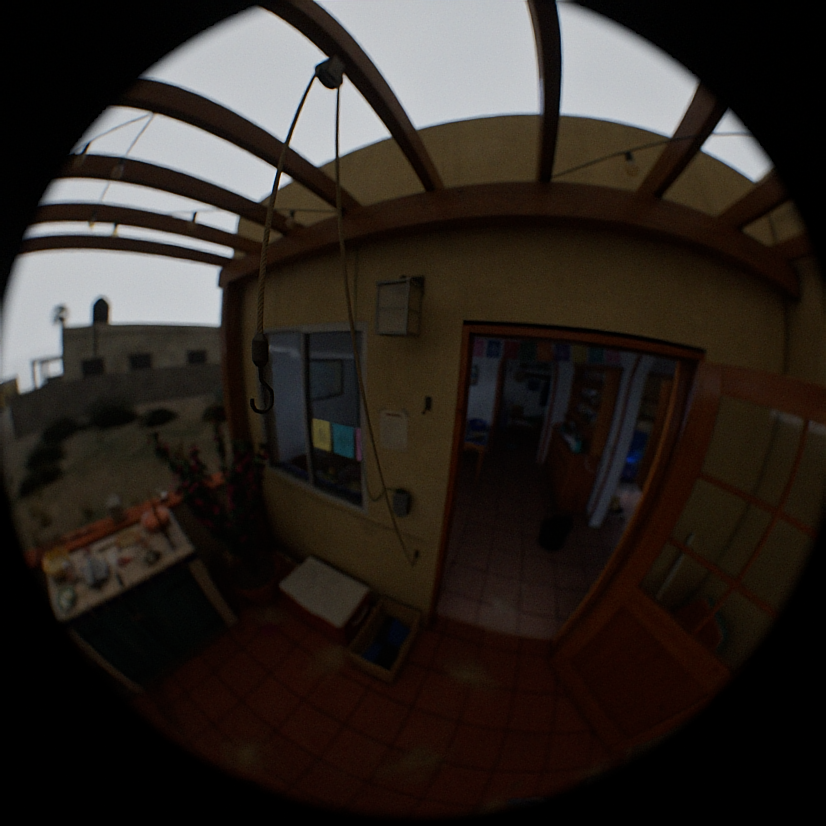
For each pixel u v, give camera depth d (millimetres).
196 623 731
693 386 555
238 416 1488
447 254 828
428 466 1027
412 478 1072
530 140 587
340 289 1045
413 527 1128
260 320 253
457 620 1342
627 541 789
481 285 805
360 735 483
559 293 705
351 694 747
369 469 1166
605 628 669
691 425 532
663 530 574
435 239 833
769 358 328
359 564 1378
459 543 2185
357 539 1323
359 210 798
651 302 574
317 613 1065
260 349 256
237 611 1109
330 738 426
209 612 844
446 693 793
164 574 646
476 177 714
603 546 1930
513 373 5900
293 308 1190
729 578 237
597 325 673
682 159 196
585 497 2514
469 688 818
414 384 982
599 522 2244
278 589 1379
